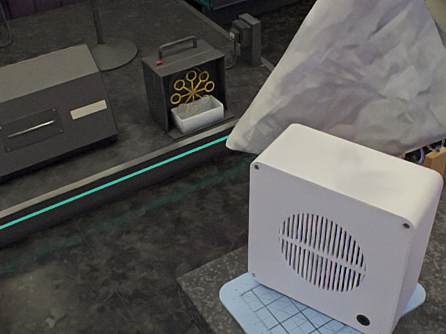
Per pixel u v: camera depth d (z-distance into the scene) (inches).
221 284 25.59
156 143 74.44
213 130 76.04
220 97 79.16
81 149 72.55
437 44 22.33
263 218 22.86
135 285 63.43
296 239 22.57
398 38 23.53
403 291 21.54
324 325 23.66
